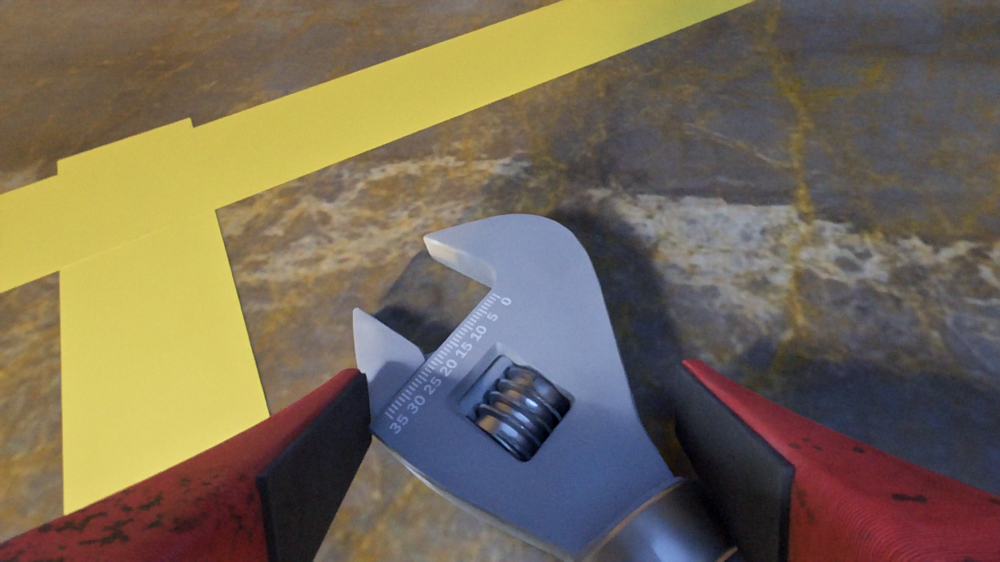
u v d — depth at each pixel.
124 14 0.207
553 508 0.080
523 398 0.092
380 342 0.106
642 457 0.083
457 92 0.167
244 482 0.056
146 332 0.120
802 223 0.130
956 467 0.095
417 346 0.104
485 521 0.089
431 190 0.142
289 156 0.153
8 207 0.146
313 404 0.077
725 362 0.109
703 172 0.141
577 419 0.088
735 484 0.068
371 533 0.093
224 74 0.180
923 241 0.125
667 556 0.067
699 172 0.142
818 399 0.104
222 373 0.113
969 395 0.103
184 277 0.129
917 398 0.103
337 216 0.139
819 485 0.051
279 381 0.112
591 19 0.188
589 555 0.072
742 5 0.189
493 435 0.089
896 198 0.133
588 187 0.140
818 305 0.116
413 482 0.098
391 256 0.130
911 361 0.107
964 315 0.113
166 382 0.113
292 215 0.140
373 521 0.095
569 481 0.082
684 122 0.154
